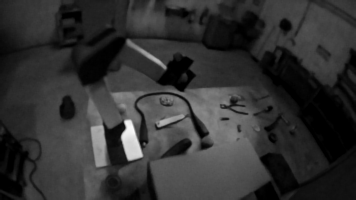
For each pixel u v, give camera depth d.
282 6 2.971
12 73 1.496
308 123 2.212
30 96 1.377
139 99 0.735
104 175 0.424
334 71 1.965
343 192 0.154
